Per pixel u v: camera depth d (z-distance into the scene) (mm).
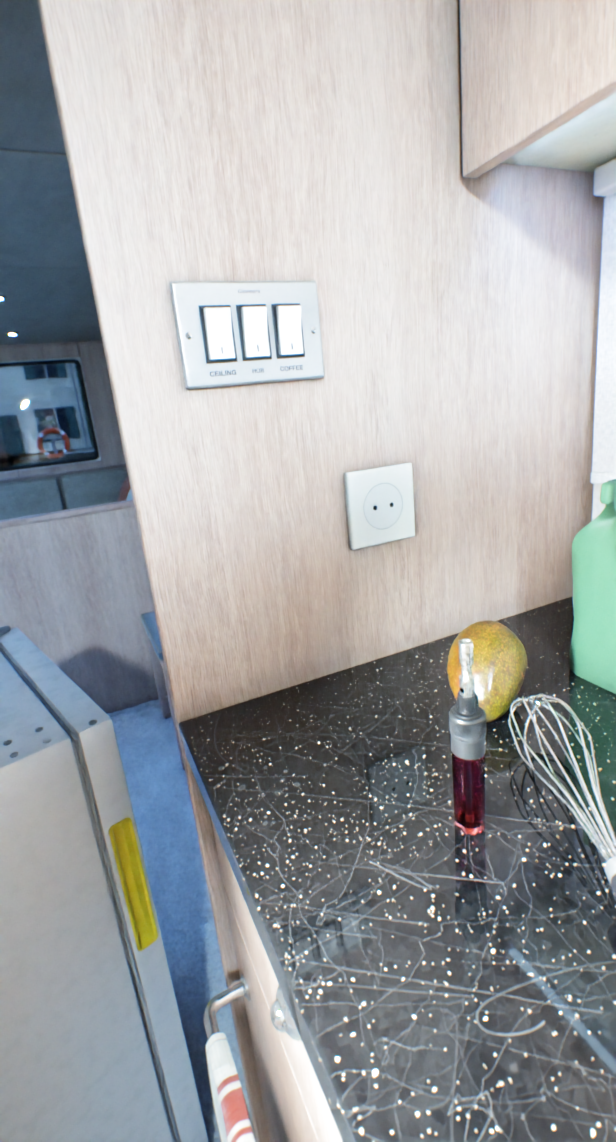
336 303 521
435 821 380
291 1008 297
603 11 388
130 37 408
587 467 715
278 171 473
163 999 761
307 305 501
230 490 515
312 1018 266
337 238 508
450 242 559
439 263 558
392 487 580
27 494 4298
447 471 619
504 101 477
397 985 276
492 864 341
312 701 554
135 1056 743
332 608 592
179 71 426
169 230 447
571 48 414
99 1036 701
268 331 489
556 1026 251
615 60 388
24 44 1037
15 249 2142
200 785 481
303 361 511
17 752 597
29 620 2132
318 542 568
